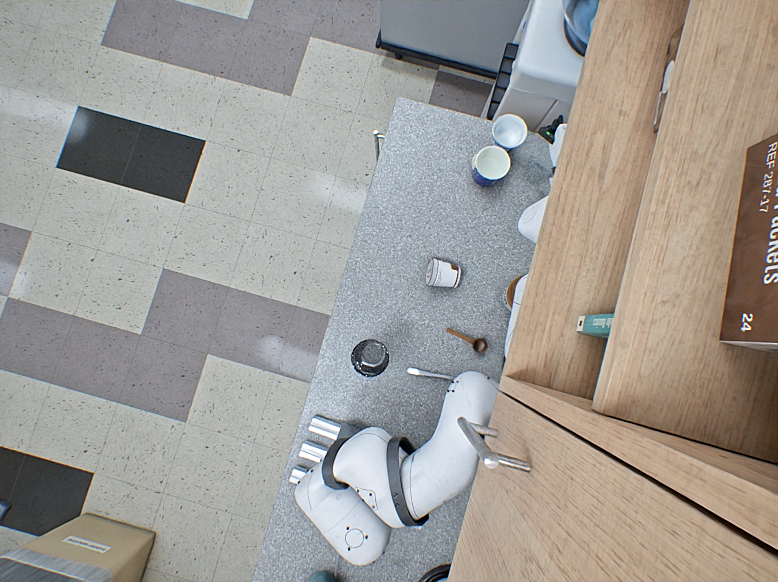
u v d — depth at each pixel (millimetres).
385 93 2092
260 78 2097
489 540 447
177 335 1993
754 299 306
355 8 2128
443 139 1132
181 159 2062
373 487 677
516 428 463
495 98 1377
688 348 332
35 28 2116
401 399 1077
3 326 1995
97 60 2103
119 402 1967
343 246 2029
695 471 205
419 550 1047
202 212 2041
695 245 338
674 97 353
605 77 595
